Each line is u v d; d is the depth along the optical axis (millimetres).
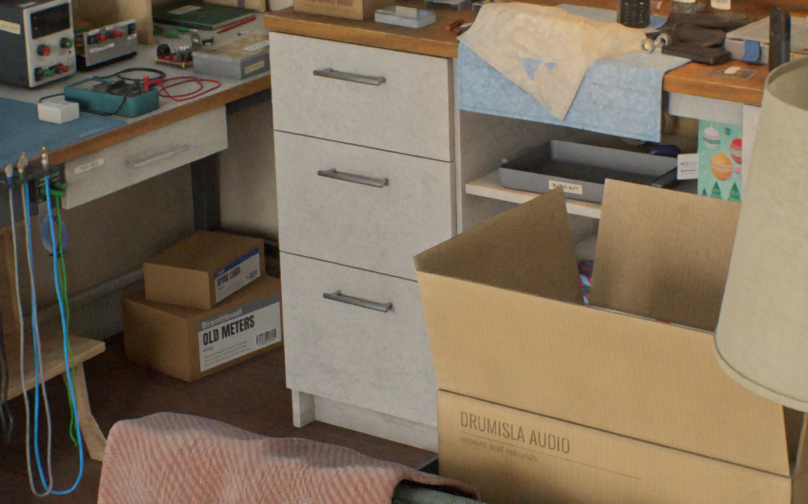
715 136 4321
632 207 3034
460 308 2733
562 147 4683
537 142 4762
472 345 2752
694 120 4808
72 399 4461
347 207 4729
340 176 4667
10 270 4870
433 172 4572
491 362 2748
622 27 4409
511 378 2742
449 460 2848
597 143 4802
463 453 2831
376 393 4824
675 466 2649
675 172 4475
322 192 4757
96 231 5468
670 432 2635
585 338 2639
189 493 2718
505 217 2942
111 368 5359
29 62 4796
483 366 2760
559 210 3033
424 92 4530
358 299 4781
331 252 4788
